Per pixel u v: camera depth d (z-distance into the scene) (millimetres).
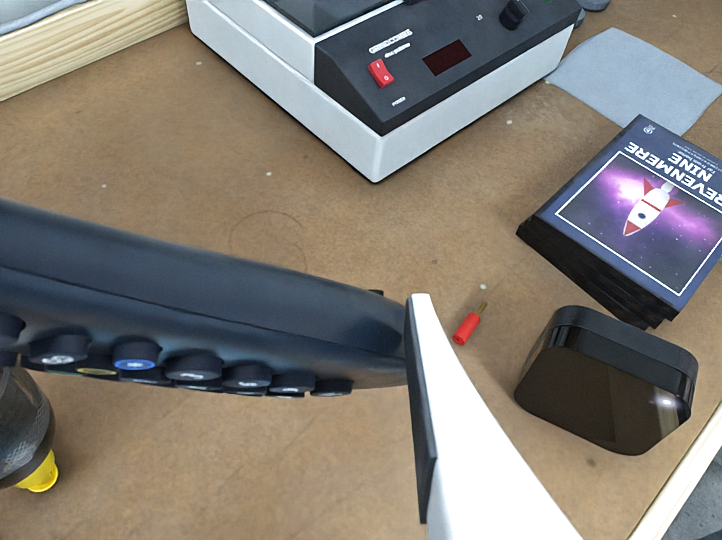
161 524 386
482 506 82
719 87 703
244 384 116
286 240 526
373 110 502
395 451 425
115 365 95
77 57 627
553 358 388
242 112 616
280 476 409
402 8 554
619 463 433
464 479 86
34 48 589
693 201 532
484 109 621
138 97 618
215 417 430
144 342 94
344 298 123
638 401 380
